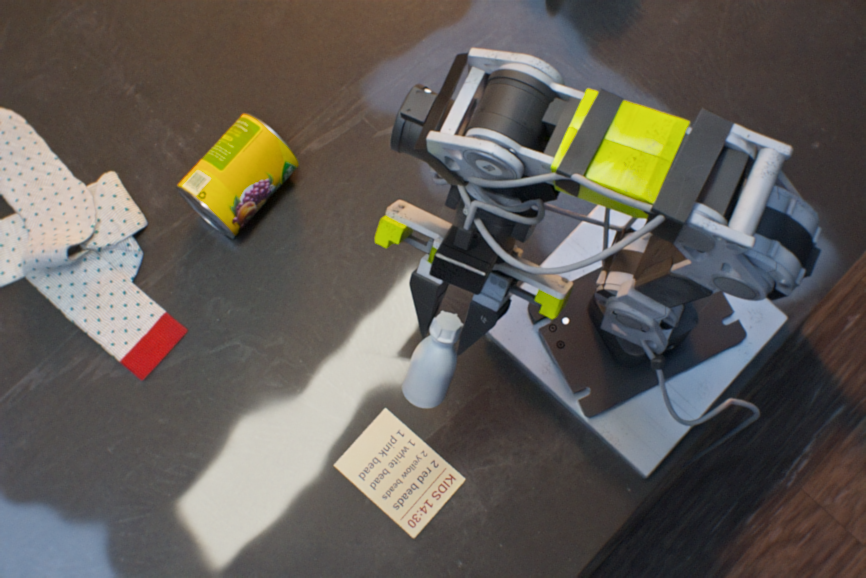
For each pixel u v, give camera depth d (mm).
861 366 2058
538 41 1292
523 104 848
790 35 1290
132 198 1250
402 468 1171
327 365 1201
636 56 1285
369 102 1275
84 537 1159
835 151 1254
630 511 1159
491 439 1179
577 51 1288
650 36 1291
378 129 1267
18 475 1176
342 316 1214
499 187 873
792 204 843
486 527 1157
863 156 1252
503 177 869
